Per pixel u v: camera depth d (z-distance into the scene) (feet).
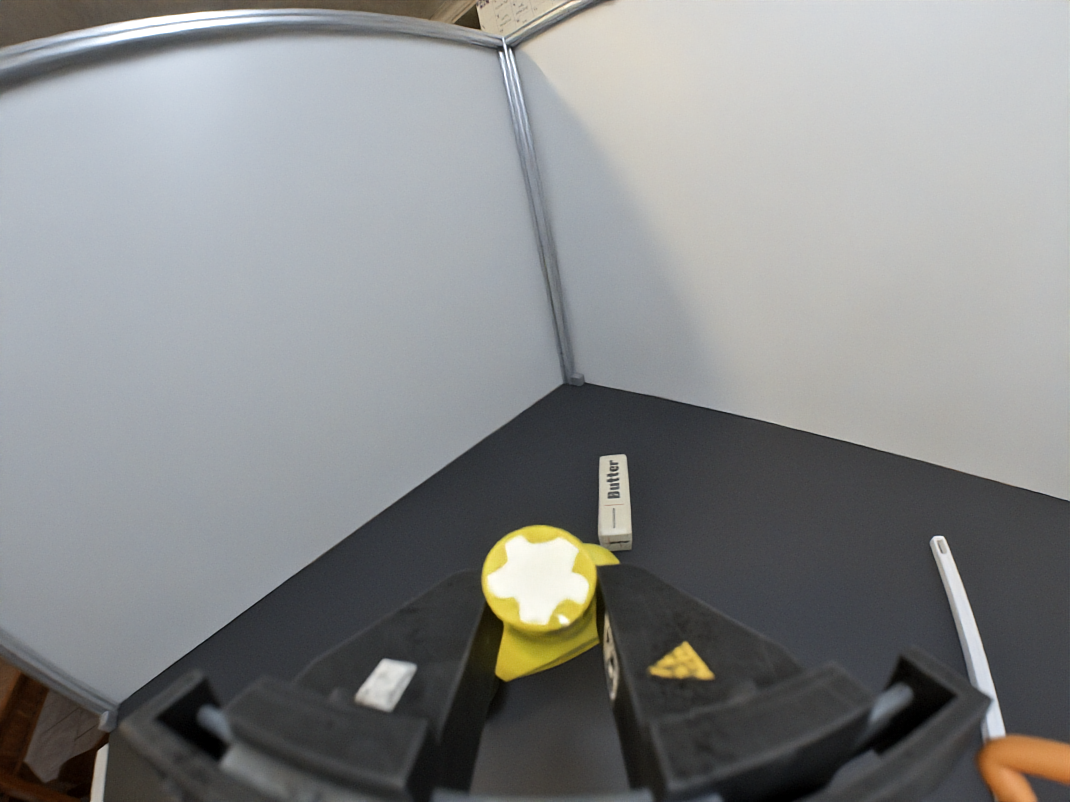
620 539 1.027
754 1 0.513
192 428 0.731
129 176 0.351
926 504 0.747
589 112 1.233
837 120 0.635
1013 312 0.433
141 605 0.511
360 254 1.116
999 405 0.565
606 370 2.007
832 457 1.142
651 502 1.222
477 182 1.412
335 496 1.223
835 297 0.994
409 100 1.012
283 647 0.768
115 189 0.329
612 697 0.205
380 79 0.877
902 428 0.956
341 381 1.180
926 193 0.540
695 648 0.181
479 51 1.127
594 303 1.831
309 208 0.902
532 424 1.846
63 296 0.282
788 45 0.566
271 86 0.587
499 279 1.664
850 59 0.459
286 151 0.749
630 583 0.295
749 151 0.933
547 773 0.473
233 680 0.598
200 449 0.761
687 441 1.482
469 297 1.558
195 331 0.695
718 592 0.834
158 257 0.526
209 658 0.645
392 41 0.819
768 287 1.183
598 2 0.821
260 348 0.902
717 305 1.385
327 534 1.204
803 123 0.728
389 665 0.171
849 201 0.775
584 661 0.745
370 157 1.004
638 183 1.316
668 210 1.302
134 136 0.308
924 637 0.414
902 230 0.675
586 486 1.368
